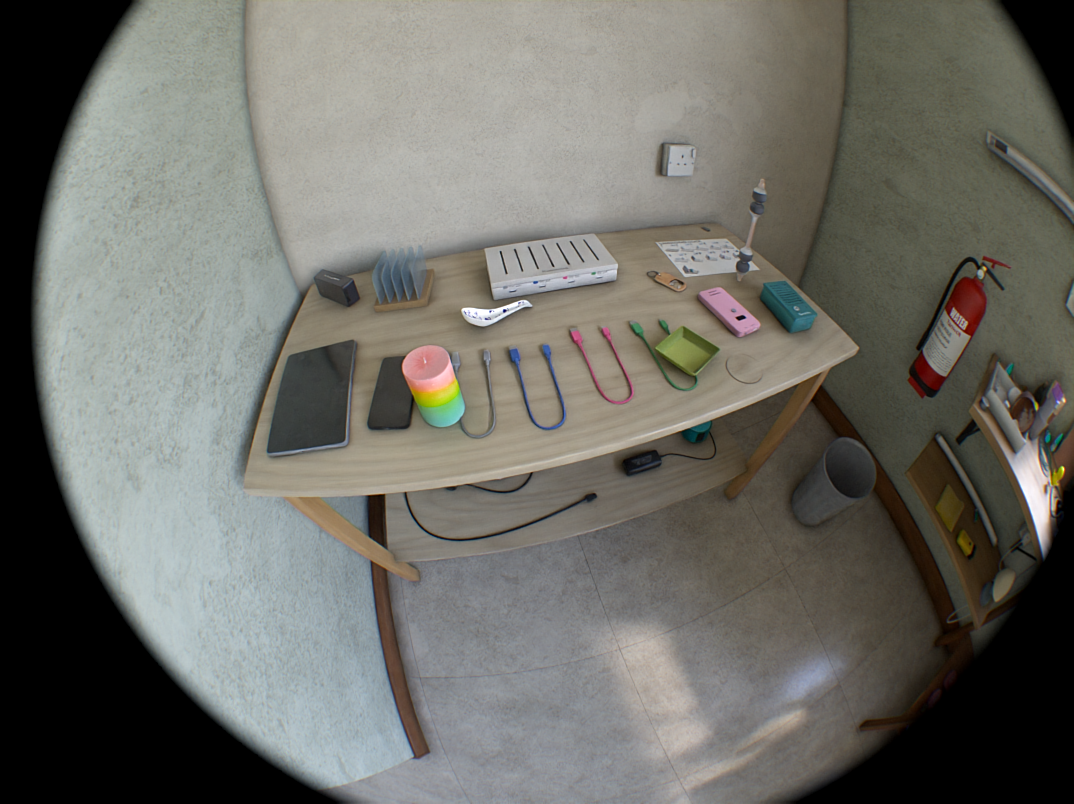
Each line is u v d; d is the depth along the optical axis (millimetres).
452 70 624
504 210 871
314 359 565
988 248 442
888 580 614
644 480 959
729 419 1343
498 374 568
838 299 1176
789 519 959
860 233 1001
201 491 269
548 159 820
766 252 1216
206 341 383
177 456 240
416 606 761
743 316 655
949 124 457
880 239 910
